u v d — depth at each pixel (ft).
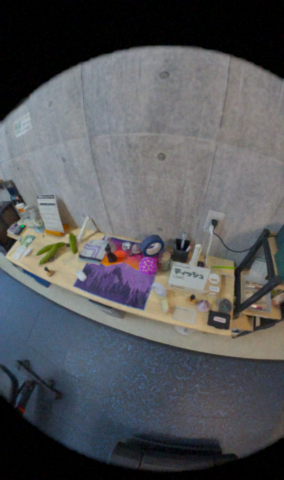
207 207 1.905
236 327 2.923
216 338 3.829
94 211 2.478
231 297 2.175
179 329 3.896
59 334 3.600
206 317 1.992
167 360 3.471
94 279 2.262
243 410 2.521
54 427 1.754
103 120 1.225
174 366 3.380
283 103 0.653
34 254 2.504
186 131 1.222
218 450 1.752
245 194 1.598
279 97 0.621
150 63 0.645
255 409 2.477
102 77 0.767
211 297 2.172
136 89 0.911
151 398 2.849
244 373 3.190
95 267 2.396
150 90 0.914
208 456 1.360
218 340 3.793
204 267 2.484
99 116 1.183
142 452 1.413
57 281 2.199
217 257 2.620
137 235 2.719
